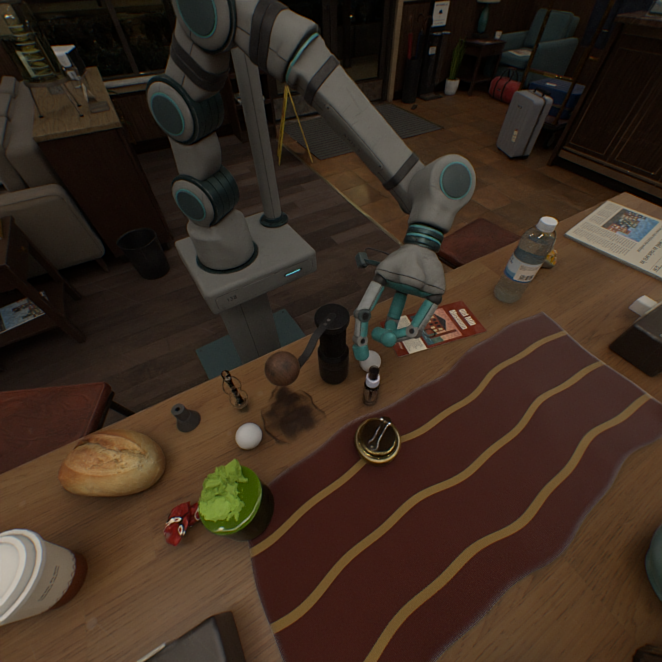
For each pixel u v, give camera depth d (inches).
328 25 142.33
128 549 17.59
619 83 100.07
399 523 18.22
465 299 29.62
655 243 34.29
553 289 30.39
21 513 18.73
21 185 69.84
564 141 119.41
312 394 23.52
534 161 129.08
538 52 162.39
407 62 163.00
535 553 17.22
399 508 18.70
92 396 35.07
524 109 117.94
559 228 36.77
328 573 16.80
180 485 19.64
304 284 83.76
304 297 80.77
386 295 80.96
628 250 33.56
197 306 78.95
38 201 68.19
